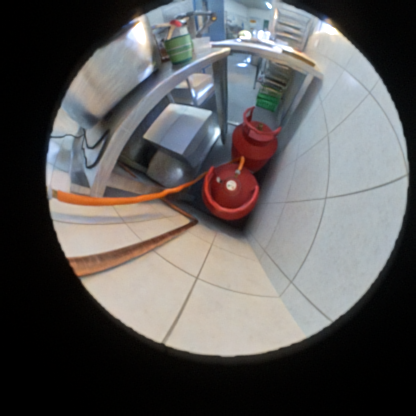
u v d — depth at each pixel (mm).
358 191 87
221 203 499
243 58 1977
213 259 232
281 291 124
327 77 193
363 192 75
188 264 167
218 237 429
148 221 243
